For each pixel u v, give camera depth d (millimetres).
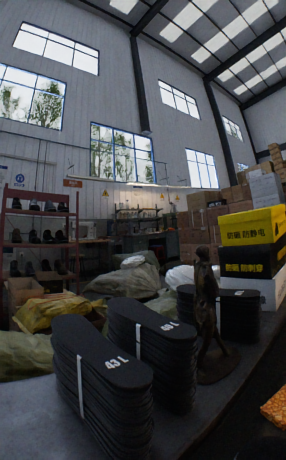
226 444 86
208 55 10256
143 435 102
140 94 6981
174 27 8659
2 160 3859
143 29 8751
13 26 5212
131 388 138
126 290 1520
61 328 288
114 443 103
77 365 201
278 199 2095
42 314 825
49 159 4463
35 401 178
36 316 813
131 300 403
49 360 447
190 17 8109
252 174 2566
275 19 7542
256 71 10705
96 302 1155
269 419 98
